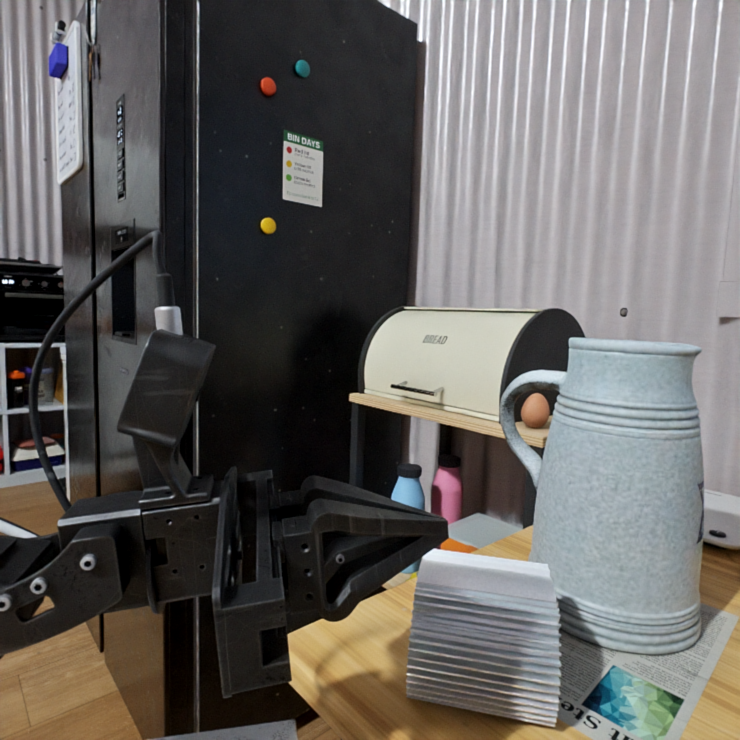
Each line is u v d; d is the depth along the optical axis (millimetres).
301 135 1074
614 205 953
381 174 1231
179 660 1019
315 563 232
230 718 1110
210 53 935
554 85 1037
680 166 880
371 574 246
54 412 3275
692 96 860
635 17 916
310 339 1145
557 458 469
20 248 3069
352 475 1075
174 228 926
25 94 3008
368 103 1183
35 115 3059
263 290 1056
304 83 1068
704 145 837
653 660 419
